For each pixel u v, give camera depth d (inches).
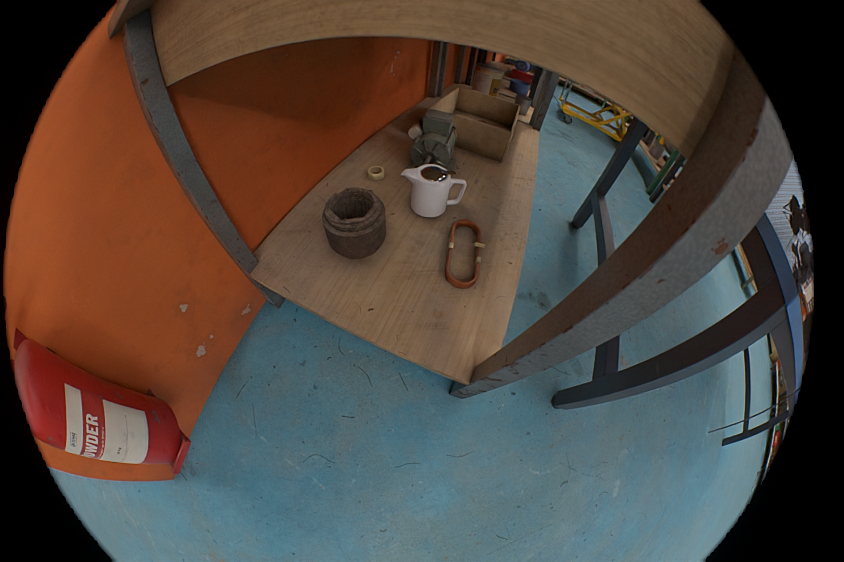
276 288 20.58
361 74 24.79
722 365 23.60
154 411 10.07
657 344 27.26
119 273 9.18
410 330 19.47
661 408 21.83
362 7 3.16
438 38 3.51
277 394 23.00
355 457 20.58
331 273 21.63
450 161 31.00
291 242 23.16
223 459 18.15
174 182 11.70
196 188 12.24
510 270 22.82
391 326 19.55
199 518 12.81
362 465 20.21
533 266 33.04
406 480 19.66
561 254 34.61
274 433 20.84
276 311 27.74
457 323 19.94
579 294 7.10
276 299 26.77
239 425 20.60
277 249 22.68
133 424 7.24
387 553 15.01
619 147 23.80
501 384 14.53
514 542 15.31
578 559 11.95
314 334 26.74
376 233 19.97
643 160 67.15
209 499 14.89
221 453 18.47
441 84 44.58
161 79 5.46
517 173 31.26
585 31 2.06
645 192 51.25
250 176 18.78
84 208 4.96
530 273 32.41
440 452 21.26
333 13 3.37
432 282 21.71
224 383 22.68
